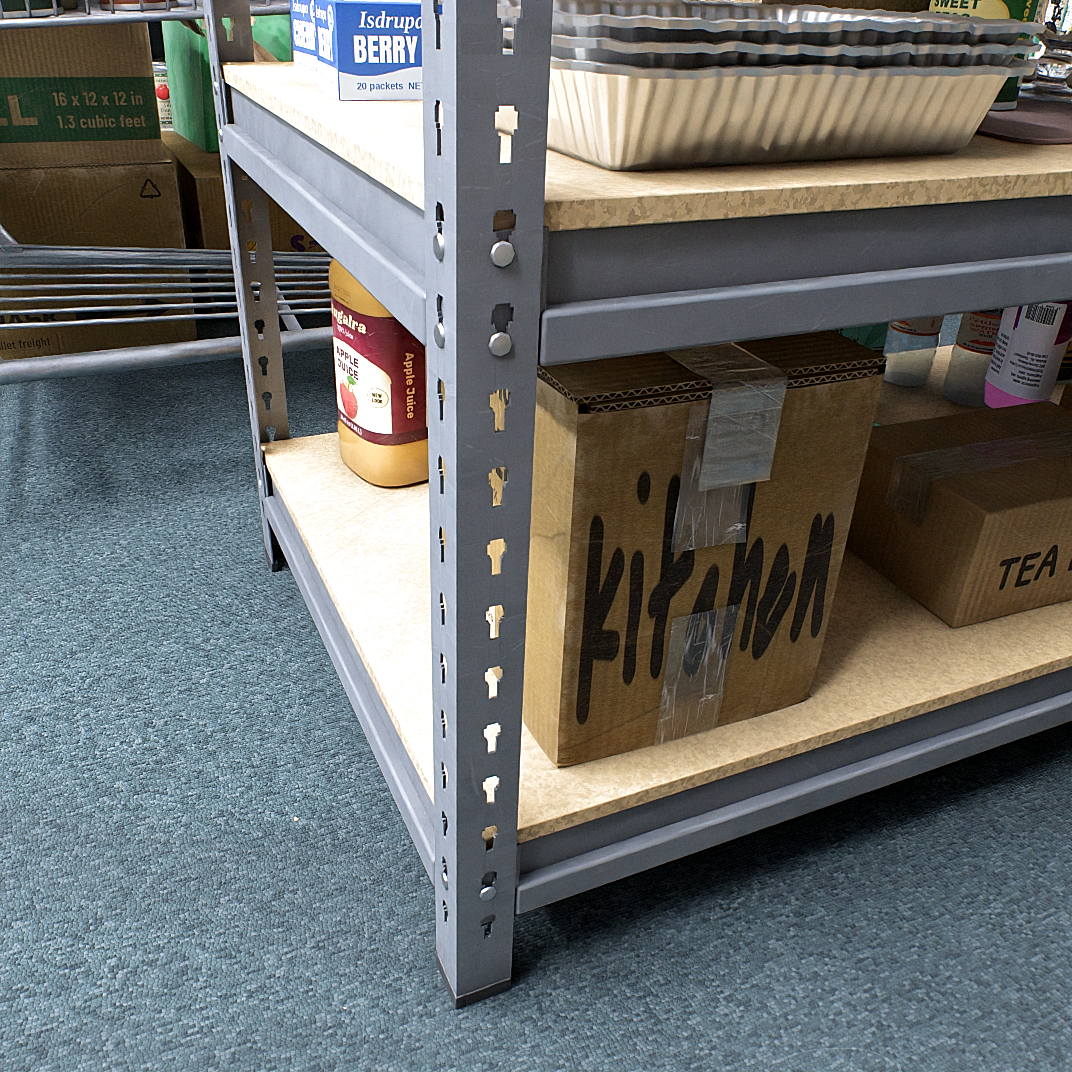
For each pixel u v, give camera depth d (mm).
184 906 697
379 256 493
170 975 650
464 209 387
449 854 580
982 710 750
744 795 672
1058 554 785
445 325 421
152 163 1513
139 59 1447
